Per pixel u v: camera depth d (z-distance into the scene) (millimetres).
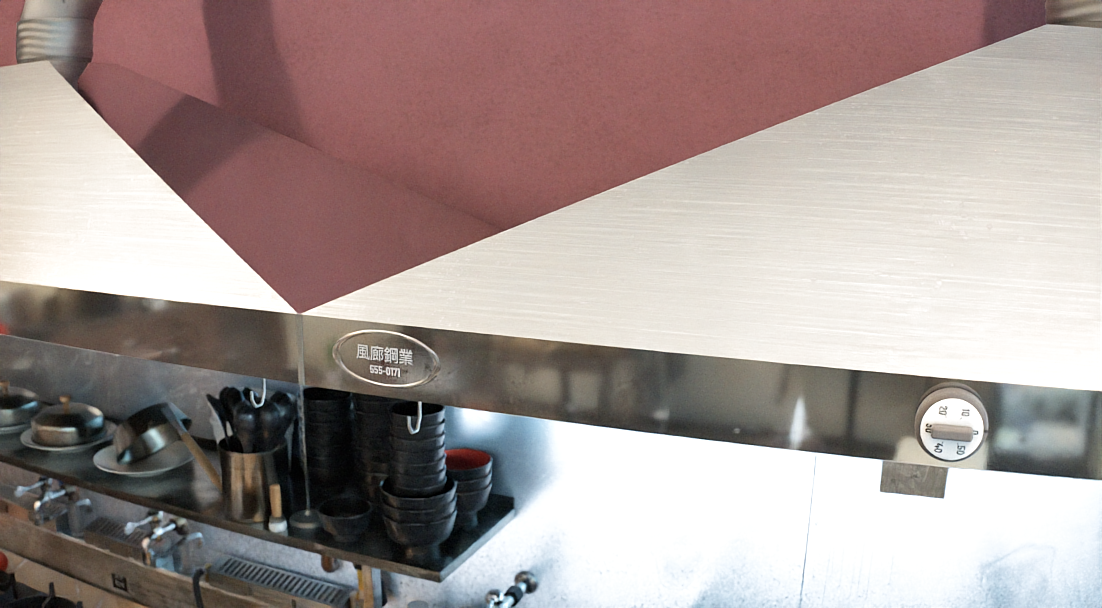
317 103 1762
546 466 1698
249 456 1603
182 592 2046
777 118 1447
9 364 2267
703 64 1477
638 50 1513
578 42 1549
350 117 1739
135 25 1915
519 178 1629
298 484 1828
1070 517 1358
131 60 1934
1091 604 1360
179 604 2060
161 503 1692
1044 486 1369
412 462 1489
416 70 1671
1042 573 1388
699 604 1628
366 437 1649
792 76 1427
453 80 1647
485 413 1728
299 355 1000
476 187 1663
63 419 1919
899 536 1473
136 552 2079
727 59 1461
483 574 1790
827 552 1524
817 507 1519
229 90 1839
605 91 1546
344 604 1872
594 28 1535
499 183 1645
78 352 2141
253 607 1960
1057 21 936
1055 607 1385
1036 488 1375
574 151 1583
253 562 2023
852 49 1384
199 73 1863
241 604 1973
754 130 1464
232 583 1966
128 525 1854
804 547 1538
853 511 1497
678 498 1611
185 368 2003
